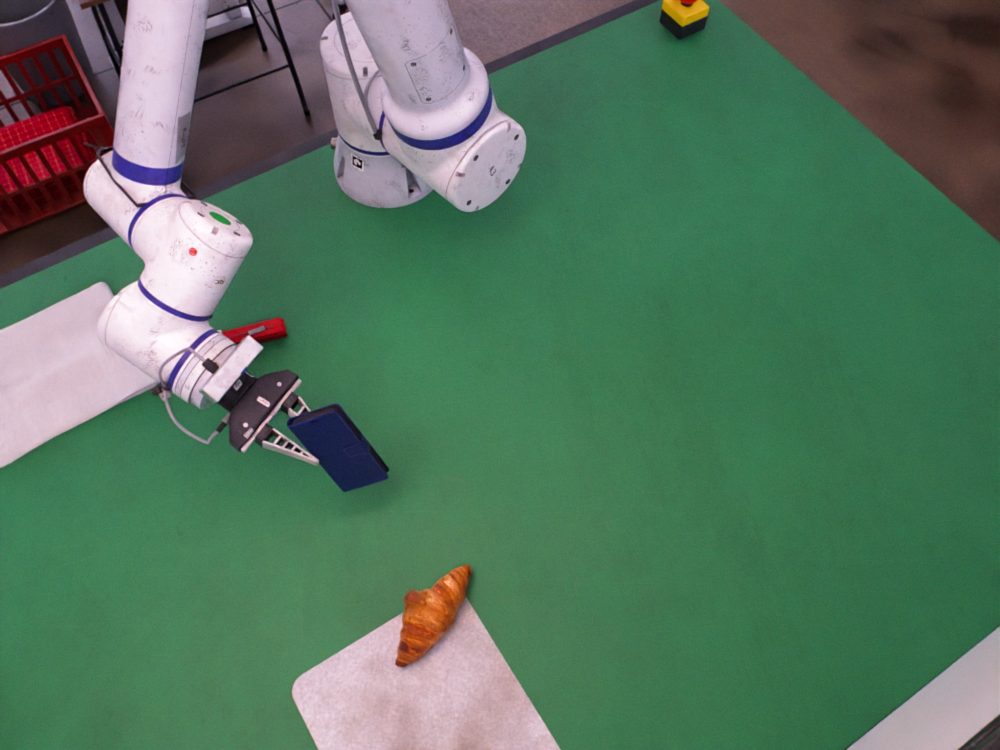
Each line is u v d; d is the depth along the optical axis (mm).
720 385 1355
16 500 1251
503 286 1447
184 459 1286
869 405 1339
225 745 1089
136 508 1247
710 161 1591
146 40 975
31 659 1140
